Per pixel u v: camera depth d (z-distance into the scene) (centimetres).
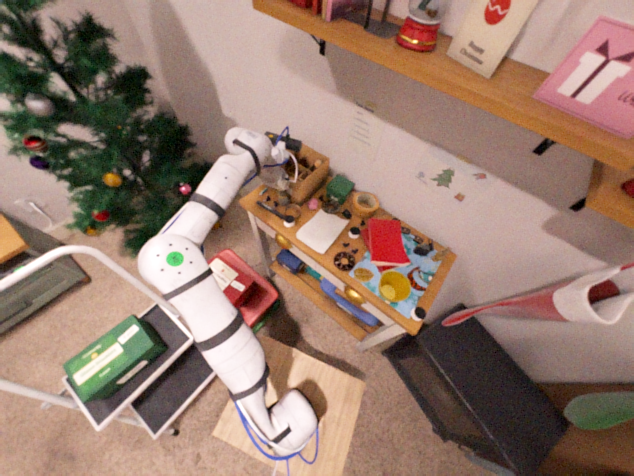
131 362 76.2
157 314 94.9
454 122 62.4
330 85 77.9
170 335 91.5
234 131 52.3
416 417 124.0
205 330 39.6
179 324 94.0
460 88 40.9
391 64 45.1
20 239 107.0
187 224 45.9
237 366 41.6
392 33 49.2
